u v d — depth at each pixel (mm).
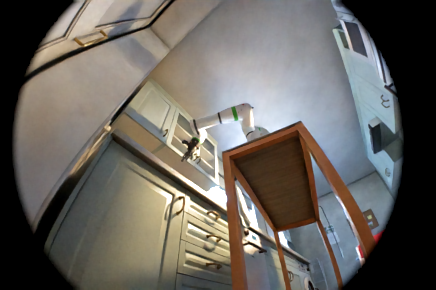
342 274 2638
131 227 644
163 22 1401
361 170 3292
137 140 1507
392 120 1361
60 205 570
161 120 1672
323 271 2922
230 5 1635
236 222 607
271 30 1779
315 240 3396
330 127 2605
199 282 747
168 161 1676
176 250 749
